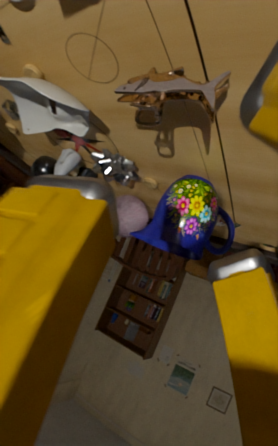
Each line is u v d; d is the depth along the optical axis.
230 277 0.059
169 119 0.283
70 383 2.918
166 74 0.207
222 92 0.195
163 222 0.353
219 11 0.147
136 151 0.390
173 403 2.555
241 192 0.368
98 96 0.296
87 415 2.779
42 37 0.232
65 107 0.331
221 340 2.671
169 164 0.385
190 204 0.343
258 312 0.051
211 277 0.064
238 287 0.057
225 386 2.428
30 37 0.237
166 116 0.281
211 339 2.721
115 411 2.757
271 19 0.136
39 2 0.190
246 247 0.582
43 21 0.211
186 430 2.360
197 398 2.483
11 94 0.373
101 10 0.180
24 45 0.253
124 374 2.938
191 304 3.003
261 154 0.269
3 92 0.376
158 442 2.401
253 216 0.426
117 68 0.239
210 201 0.354
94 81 0.271
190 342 2.803
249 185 0.340
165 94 0.214
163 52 0.199
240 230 0.516
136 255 1.450
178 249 0.417
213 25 0.158
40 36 0.231
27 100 0.353
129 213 0.537
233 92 0.208
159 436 2.431
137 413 2.650
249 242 0.562
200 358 2.674
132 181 0.519
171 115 0.275
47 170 0.555
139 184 0.518
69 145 0.478
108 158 0.424
